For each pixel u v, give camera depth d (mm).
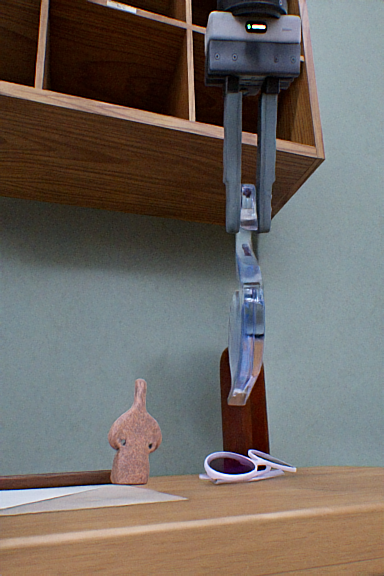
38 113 627
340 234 1063
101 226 866
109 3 695
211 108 907
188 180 796
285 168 775
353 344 991
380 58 1291
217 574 227
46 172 755
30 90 607
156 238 898
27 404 739
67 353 782
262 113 368
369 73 1257
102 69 804
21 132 661
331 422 920
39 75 621
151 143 697
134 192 824
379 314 1038
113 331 819
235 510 263
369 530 262
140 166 751
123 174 770
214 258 931
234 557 232
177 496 358
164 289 875
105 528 219
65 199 836
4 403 728
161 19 722
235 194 372
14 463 710
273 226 1004
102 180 784
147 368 822
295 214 1034
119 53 774
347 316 1006
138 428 562
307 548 246
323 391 933
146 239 891
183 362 848
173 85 811
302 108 806
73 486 575
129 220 889
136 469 547
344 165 1128
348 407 943
